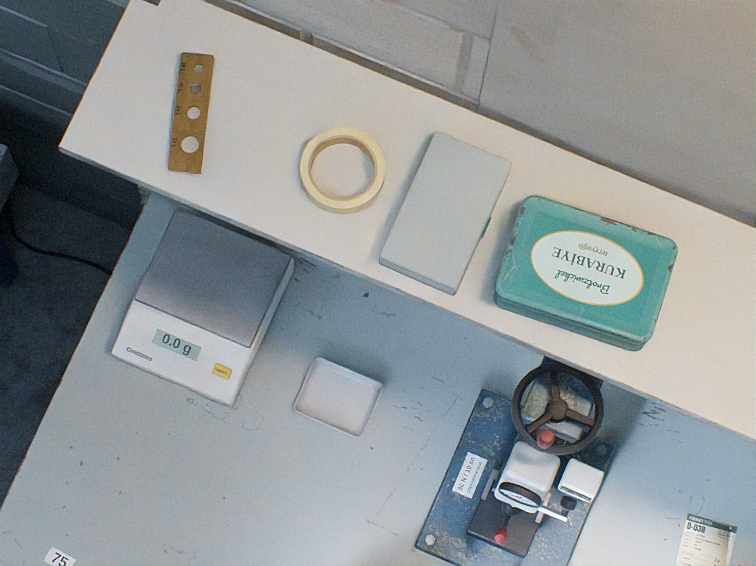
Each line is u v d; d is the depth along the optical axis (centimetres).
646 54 232.0
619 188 262.7
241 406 318.0
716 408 256.1
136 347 315.9
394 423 317.9
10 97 355.0
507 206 261.8
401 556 313.0
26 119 363.7
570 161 263.4
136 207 389.0
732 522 315.3
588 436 267.2
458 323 321.9
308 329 321.2
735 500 316.2
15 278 404.6
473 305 258.6
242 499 314.6
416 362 320.3
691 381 256.9
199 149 261.7
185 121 262.5
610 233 255.0
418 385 319.4
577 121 258.8
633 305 252.8
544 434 262.2
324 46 271.4
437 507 313.1
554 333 258.0
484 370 320.2
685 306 259.2
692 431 318.6
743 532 315.0
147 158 262.3
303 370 319.6
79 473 315.0
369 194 259.3
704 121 242.6
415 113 264.5
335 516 314.3
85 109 263.7
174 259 315.6
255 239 324.4
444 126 264.2
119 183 377.9
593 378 272.1
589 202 262.2
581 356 257.4
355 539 313.5
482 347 321.1
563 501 299.6
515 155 263.5
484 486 314.0
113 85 264.6
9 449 396.5
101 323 320.7
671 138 251.4
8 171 333.8
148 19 266.8
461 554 311.5
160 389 318.4
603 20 228.4
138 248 323.7
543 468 276.2
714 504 315.9
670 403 256.2
